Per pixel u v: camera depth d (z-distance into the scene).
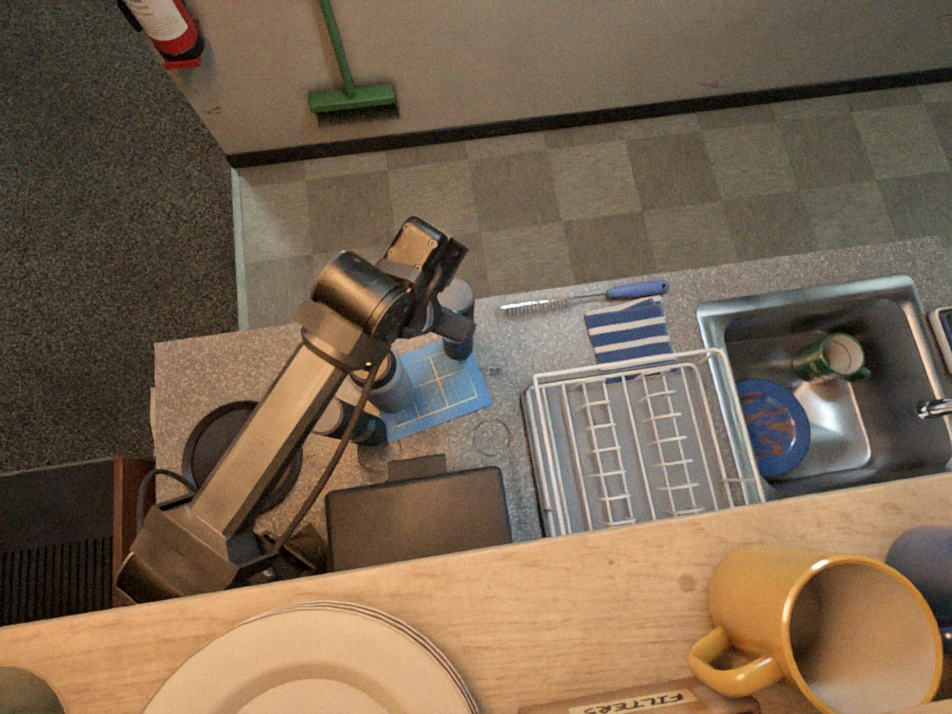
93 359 1.820
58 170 1.991
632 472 0.861
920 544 0.347
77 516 0.888
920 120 2.111
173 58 1.355
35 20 2.151
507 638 0.355
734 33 1.744
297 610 0.322
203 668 0.314
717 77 1.935
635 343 0.908
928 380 0.911
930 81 2.138
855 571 0.306
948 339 0.909
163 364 0.894
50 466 0.906
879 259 0.964
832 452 1.048
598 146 2.056
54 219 1.943
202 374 0.891
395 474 0.636
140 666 0.347
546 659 0.353
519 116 1.976
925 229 1.995
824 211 2.006
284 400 0.403
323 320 0.391
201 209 1.963
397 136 1.969
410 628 0.336
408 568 0.365
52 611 0.862
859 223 1.996
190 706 0.310
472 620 0.358
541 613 0.359
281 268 1.912
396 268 0.435
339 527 0.553
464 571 0.365
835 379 1.084
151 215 1.953
